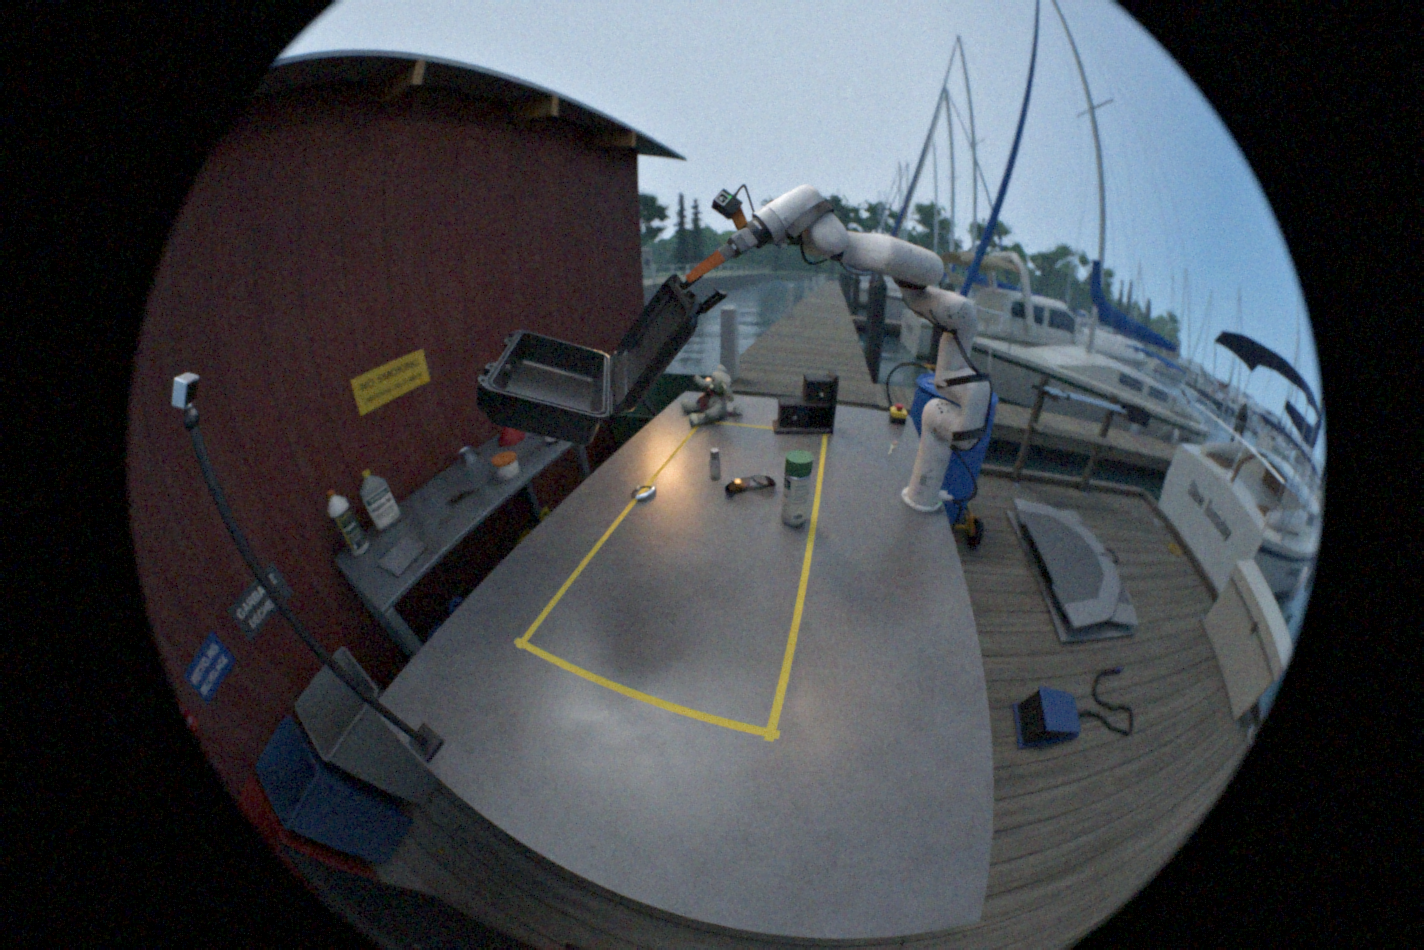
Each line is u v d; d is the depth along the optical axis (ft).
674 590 2.484
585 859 0.886
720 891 0.801
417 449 3.864
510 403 1.578
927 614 2.157
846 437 4.546
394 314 3.135
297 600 1.933
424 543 2.954
